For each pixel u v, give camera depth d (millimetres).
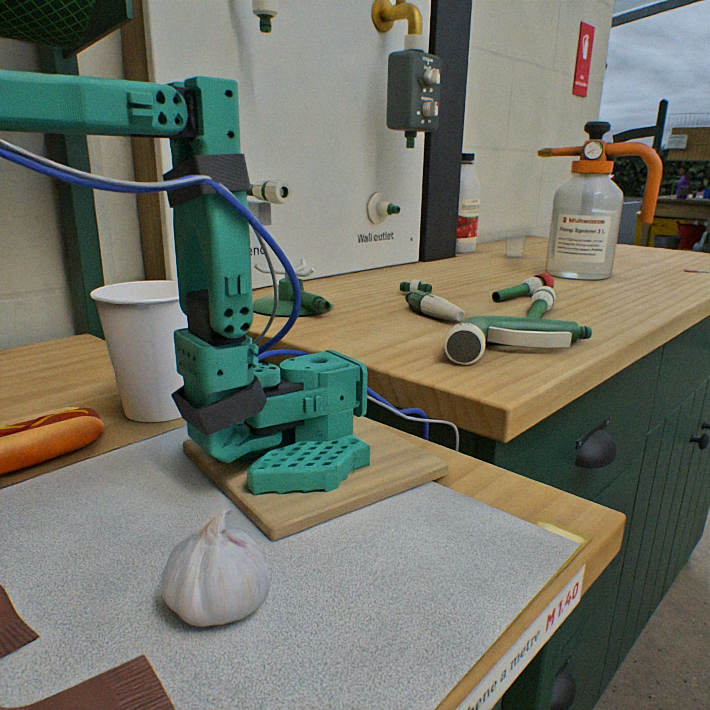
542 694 456
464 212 1406
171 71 793
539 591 326
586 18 1806
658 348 909
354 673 270
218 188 320
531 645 313
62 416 460
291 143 966
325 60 979
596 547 368
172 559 286
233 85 319
